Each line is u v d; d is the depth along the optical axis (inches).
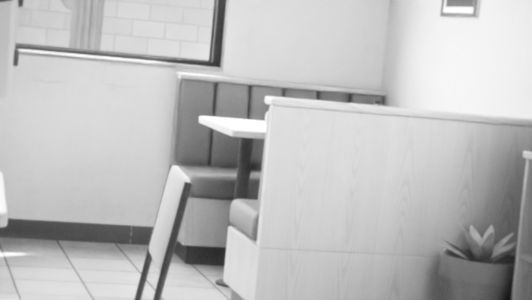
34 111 278.00
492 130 218.38
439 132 216.15
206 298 235.82
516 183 220.37
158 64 282.66
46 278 239.85
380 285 216.30
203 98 280.93
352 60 293.80
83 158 281.48
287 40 289.75
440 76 263.81
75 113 280.12
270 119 209.79
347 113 212.01
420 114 214.70
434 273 218.40
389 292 216.80
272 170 209.93
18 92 276.81
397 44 288.09
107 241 284.11
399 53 286.54
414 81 277.00
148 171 285.15
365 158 213.50
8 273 241.06
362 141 213.09
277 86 284.78
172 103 284.95
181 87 280.18
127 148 283.55
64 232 281.86
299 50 290.63
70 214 281.99
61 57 277.58
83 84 279.93
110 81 281.25
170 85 284.46
